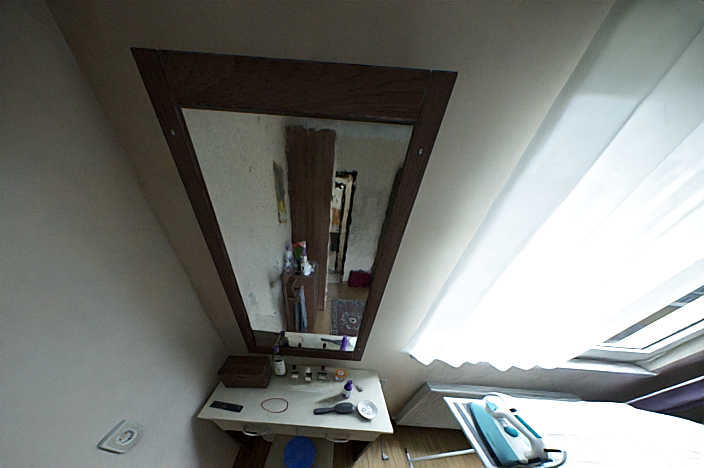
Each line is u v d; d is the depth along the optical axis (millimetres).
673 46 241
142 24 323
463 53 326
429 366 998
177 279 635
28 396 329
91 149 388
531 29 306
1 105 281
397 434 1494
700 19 225
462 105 366
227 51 338
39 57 313
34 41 307
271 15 311
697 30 229
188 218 542
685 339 811
